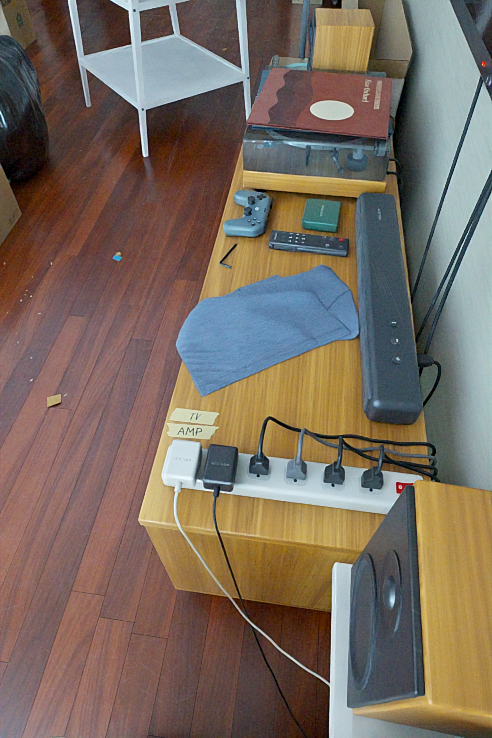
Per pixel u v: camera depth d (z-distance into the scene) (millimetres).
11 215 1931
